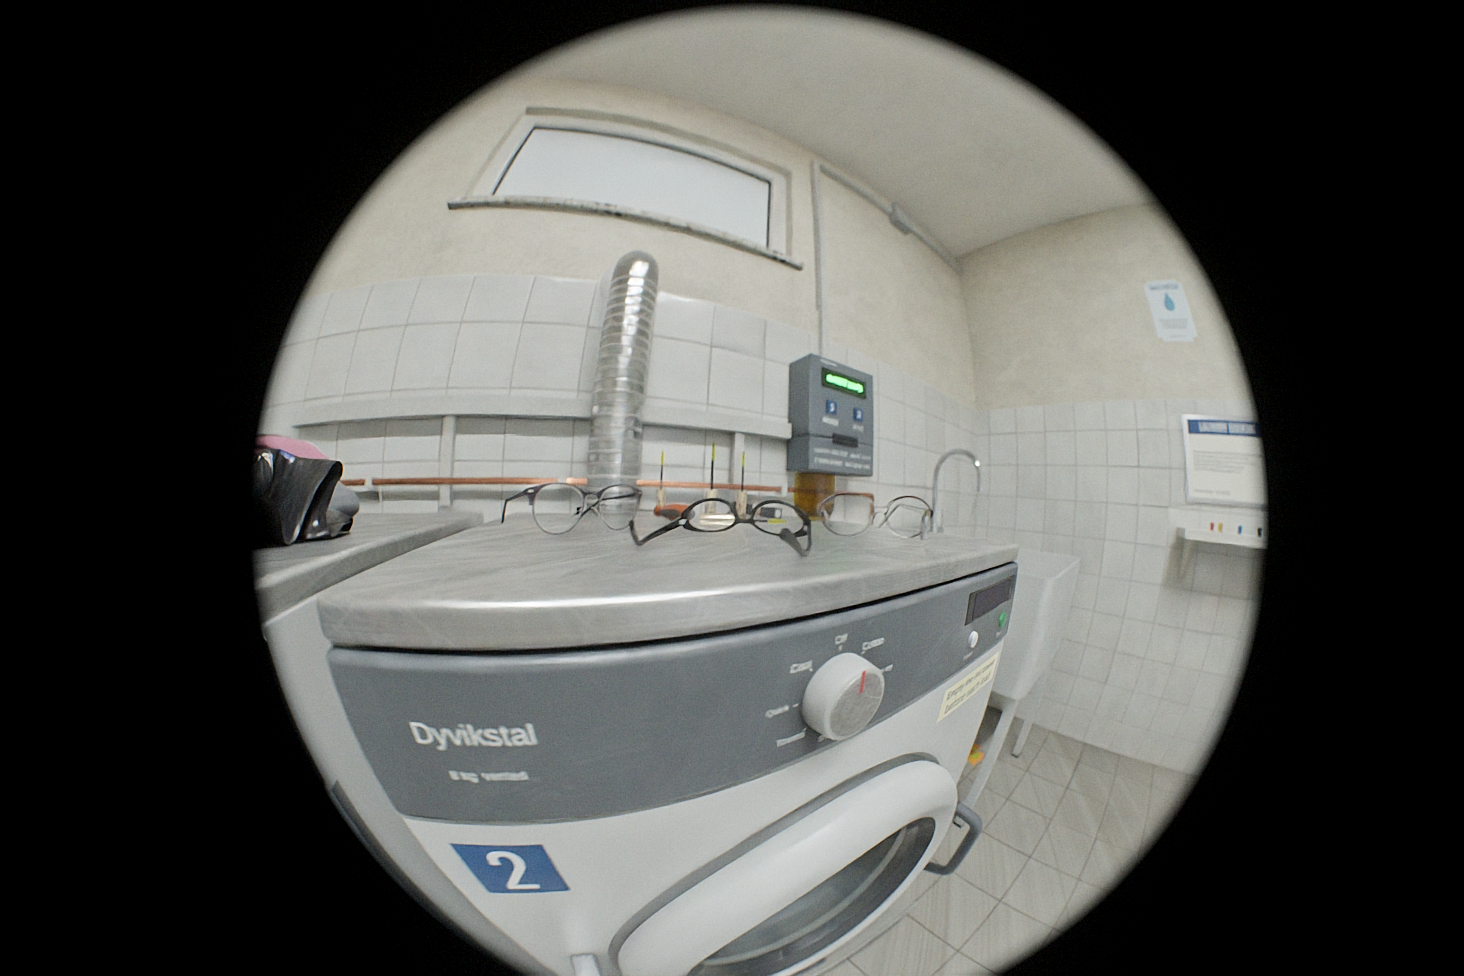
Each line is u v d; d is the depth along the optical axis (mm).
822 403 829
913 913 422
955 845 620
